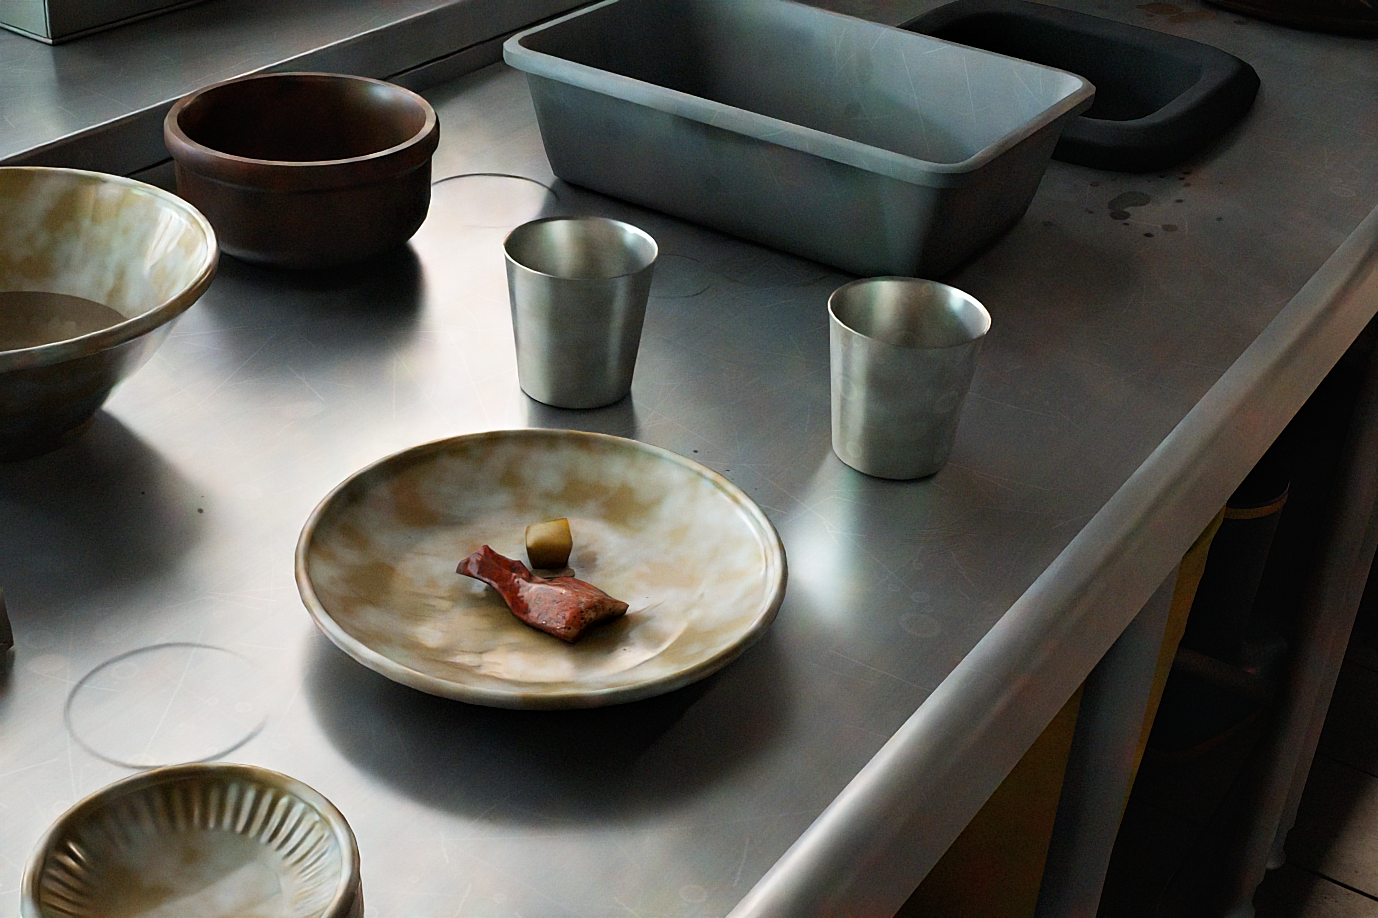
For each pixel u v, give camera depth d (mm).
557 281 838
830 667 720
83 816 534
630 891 608
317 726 670
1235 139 1262
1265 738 1791
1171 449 852
